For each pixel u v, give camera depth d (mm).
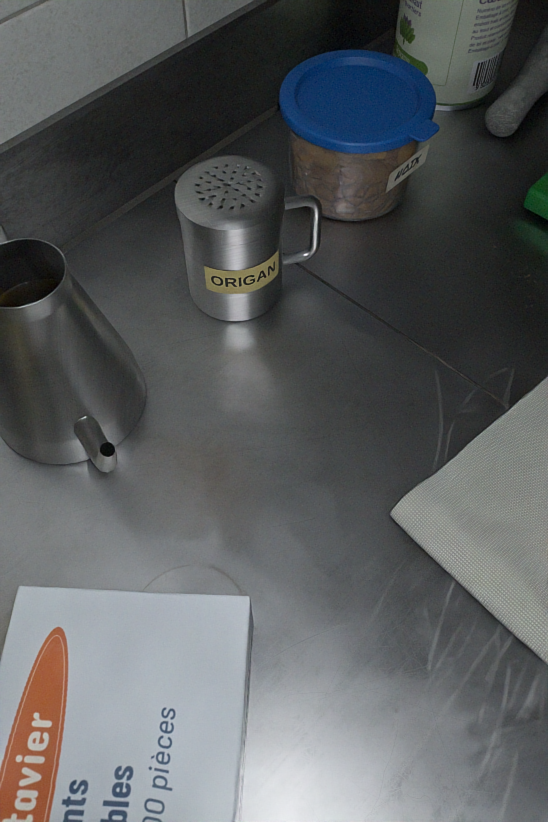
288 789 381
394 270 577
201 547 453
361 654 418
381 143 533
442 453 488
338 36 694
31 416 451
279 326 547
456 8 607
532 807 376
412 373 523
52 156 530
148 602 372
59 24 489
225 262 496
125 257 586
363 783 383
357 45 724
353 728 397
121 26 526
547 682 409
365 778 384
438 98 675
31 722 342
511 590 423
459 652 418
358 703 404
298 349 535
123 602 372
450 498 458
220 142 656
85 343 434
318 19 658
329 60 587
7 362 425
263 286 526
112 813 321
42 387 435
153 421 503
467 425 500
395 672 413
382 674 412
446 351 533
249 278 511
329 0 654
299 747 392
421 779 383
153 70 555
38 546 454
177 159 629
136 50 548
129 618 368
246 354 533
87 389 449
